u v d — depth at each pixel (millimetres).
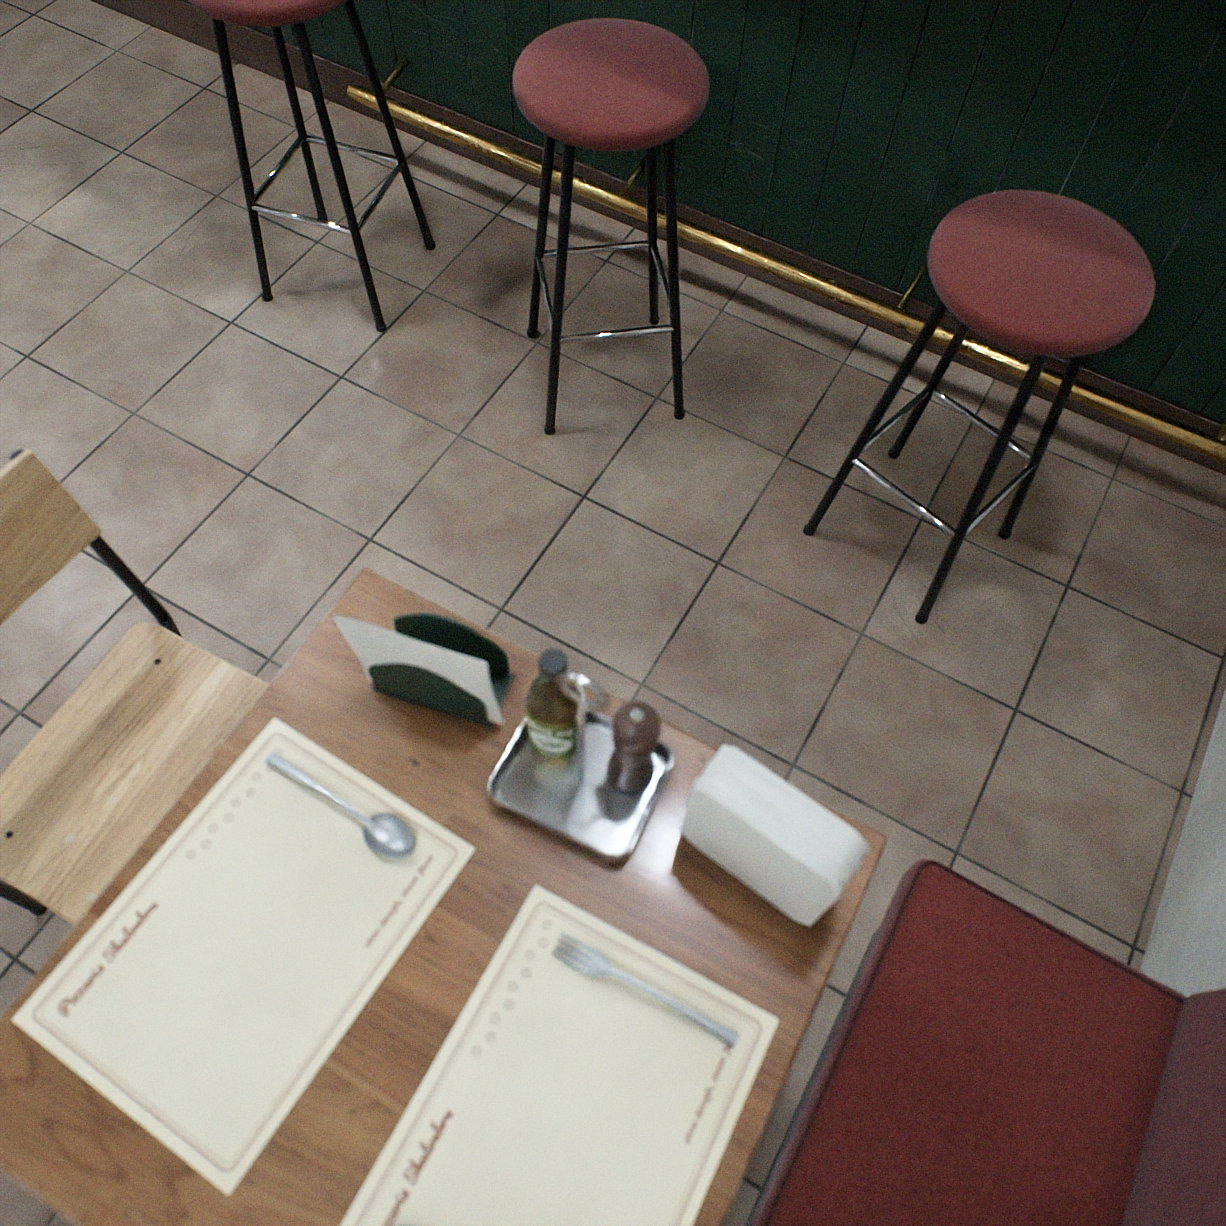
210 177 2691
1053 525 2214
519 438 2290
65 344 2390
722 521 2194
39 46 2948
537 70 1719
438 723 1139
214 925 1024
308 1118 942
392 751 1121
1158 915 1795
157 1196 908
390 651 1052
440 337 2434
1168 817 1894
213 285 2497
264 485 2207
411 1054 971
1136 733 1976
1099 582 2145
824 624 2076
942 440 2322
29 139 2746
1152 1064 1260
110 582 2077
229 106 2058
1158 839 1872
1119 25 1718
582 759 1046
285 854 1061
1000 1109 1230
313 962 1009
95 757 1416
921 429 2336
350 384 2354
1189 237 1931
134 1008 984
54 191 2647
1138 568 2165
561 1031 985
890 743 1951
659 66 1730
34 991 990
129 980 996
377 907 1037
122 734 1434
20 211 2607
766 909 1048
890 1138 1211
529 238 2611
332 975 1004
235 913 1030
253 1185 915
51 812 1376
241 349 2397
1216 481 2286
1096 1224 1174
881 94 2026
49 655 1993
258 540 2137
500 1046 976
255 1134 934
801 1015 998
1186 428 2086
